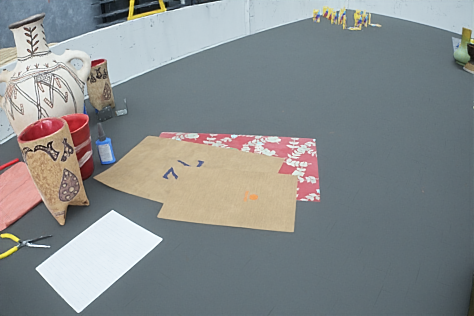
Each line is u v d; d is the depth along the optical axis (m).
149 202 0.691
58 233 0.613
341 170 0.756
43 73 0.725
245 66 1.442
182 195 0.701
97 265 0.545
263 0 2.076
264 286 0.504
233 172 0.761
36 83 0.712
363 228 0.595
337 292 0.482
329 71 1.368
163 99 1.161
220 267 0.542
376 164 0.769
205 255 0.565
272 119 0.987
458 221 0.578
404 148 0.826
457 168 0.735
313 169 0.762
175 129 0.961
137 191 0.719
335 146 0.846
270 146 0.855
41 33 0.718
